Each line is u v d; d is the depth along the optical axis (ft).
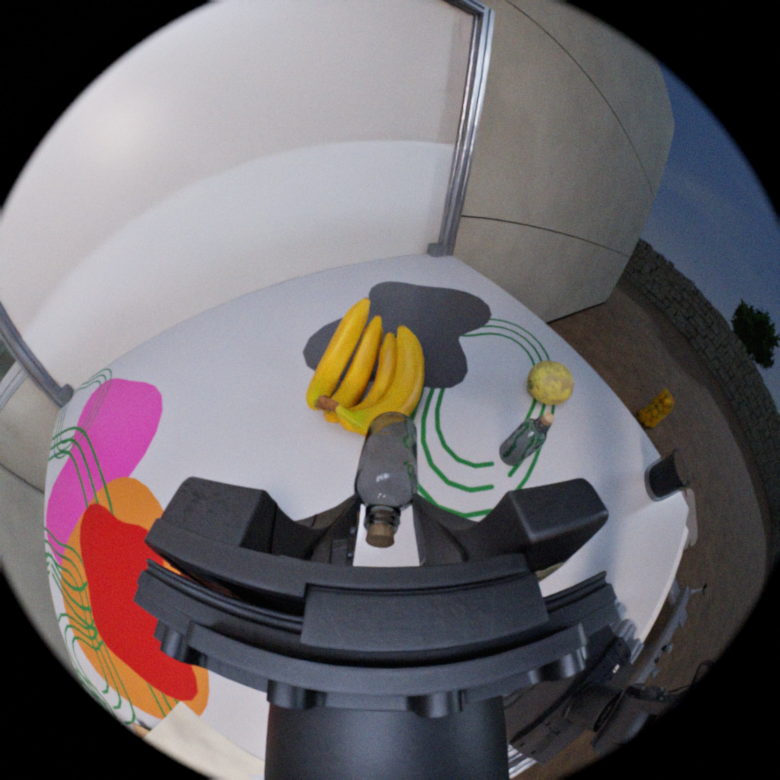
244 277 1.574
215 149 0.735
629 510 0.828
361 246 1.932
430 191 1.762
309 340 1.391
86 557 0.360
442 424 1.123
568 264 4.769
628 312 9.687
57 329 0.594
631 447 1.081
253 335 1.395
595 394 1.331
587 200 3.138
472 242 3.066
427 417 1.140
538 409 1.215
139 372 1.143
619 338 7.357
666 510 0.775
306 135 0.970
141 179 0.548
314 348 1.354
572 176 2.513
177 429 0.960
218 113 0.536
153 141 0.410
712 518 2.281
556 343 1.610
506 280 4.129
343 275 1.889
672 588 1.411
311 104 0.780
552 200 2.891
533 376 1.160
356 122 1.018
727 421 5.367
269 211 1.301
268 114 0.719
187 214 0.956
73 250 0.442
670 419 4.907
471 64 0.646
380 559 0.757
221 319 1.488
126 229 0.703
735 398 6.260
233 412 1.063
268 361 1.273
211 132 0.621
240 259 1.449
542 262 4.206
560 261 4.495
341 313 1.563
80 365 0.916
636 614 0.426
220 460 0.911
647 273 13.440
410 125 1.160
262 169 1.030
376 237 1.929
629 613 0.449
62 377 0.784
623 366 6.187
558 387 1.071
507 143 1.837
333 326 1.478
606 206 3.500
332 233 1.703
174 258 1.108
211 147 0.707
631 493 0.890
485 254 3.366
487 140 1.767
